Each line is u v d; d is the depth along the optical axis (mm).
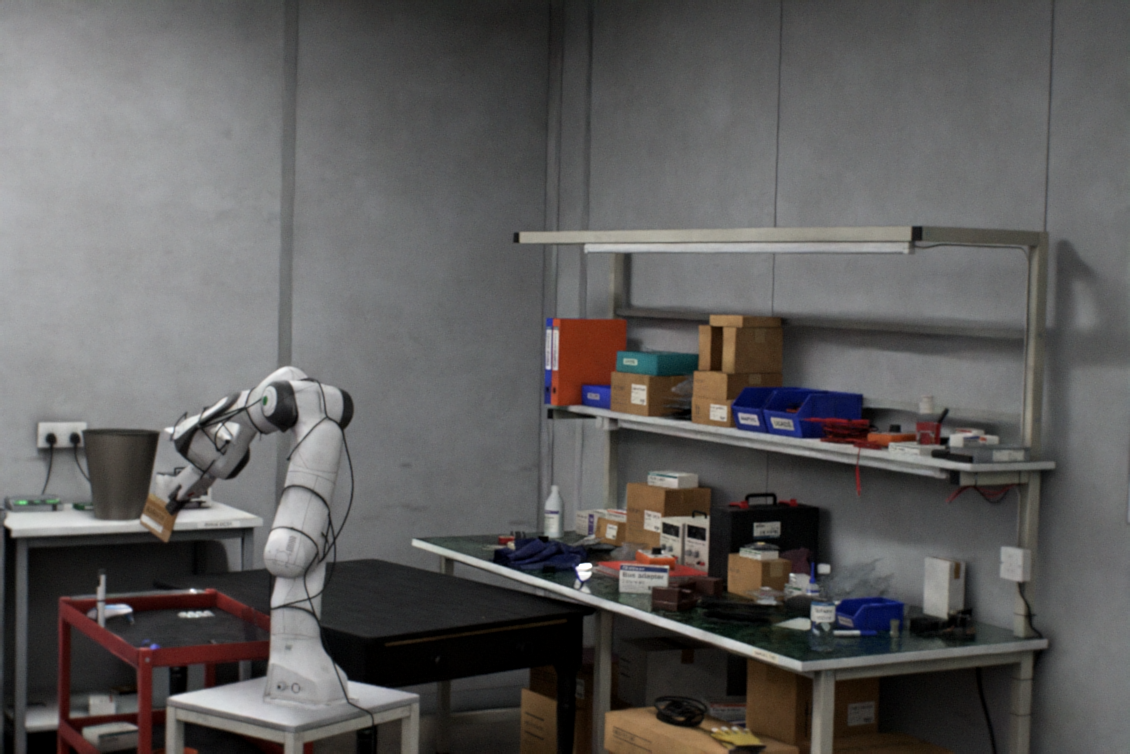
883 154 5950
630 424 6709
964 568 5568
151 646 4616
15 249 6786
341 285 7394
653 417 6554
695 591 5770
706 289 6832
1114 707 5099
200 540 7100
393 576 6492
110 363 6976
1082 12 5193
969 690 5608
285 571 4198
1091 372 5171
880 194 5964
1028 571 5252
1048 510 5317
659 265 7109
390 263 7488
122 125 6945
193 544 7169
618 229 7370
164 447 7092
